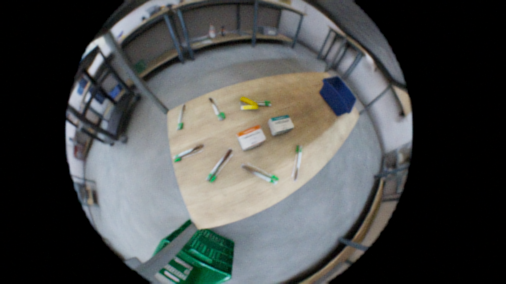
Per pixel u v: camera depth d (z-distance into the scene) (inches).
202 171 14.85
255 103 18.32
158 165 22.00
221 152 16.12
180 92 32.52
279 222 16.59
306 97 21.19
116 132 18.16
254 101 20.14
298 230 14.68
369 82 20.64
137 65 28.52
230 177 14.56
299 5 24.13
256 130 15.68
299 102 20.38
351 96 17.92
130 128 26.92
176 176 14.28
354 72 31.21
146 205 16.24
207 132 17.49
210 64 39.61
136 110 30.72
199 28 39.63
